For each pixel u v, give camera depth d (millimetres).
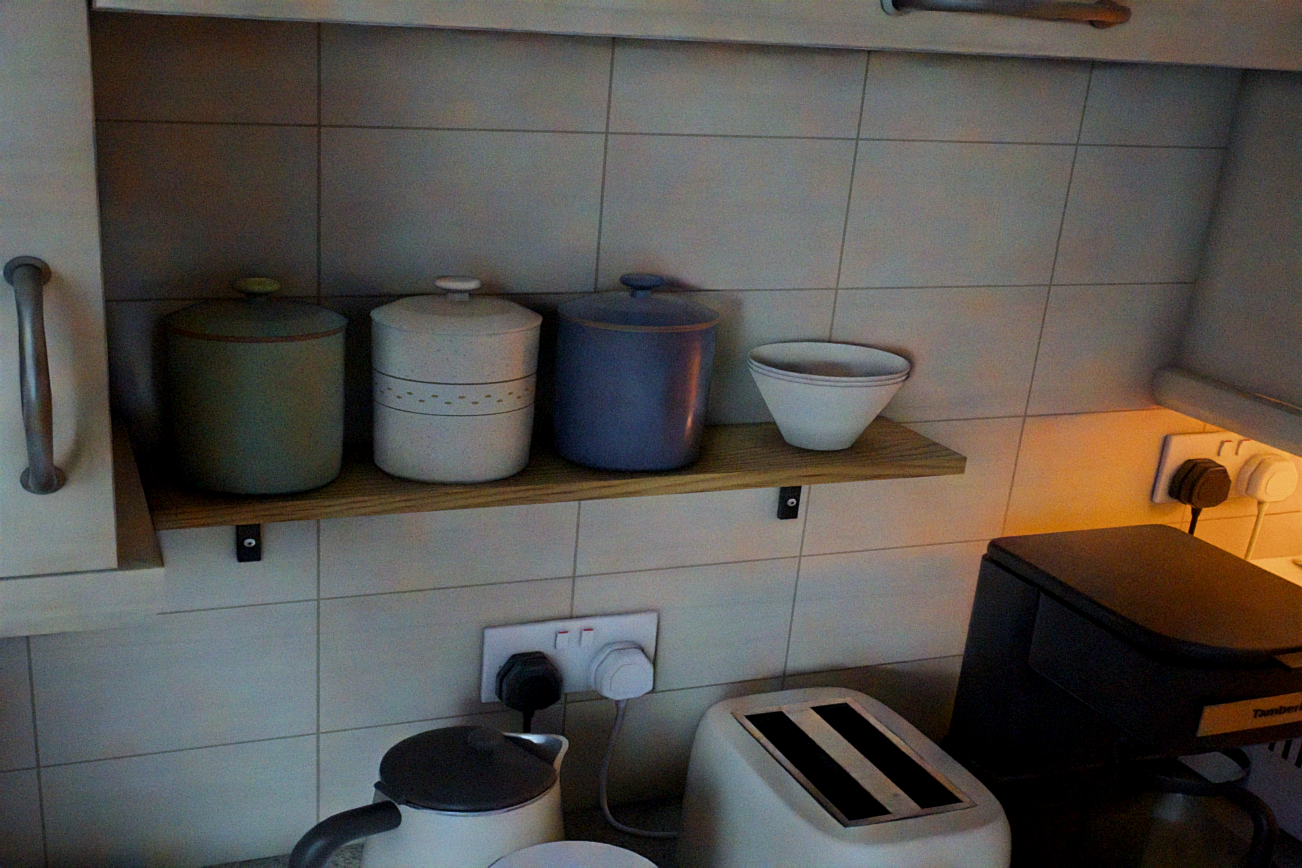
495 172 1065
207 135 985
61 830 1141
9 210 669
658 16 742
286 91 992
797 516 1267
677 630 1278
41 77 653
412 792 984
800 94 1127
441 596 1182
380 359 1005
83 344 703
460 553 1174
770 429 1205
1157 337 1345
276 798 1199
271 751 1181
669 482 1068
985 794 1070
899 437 1202
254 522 966
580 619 1231
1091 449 1368
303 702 1174
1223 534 1473
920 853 1003
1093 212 1267
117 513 835
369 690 1192
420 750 1034
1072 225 1264
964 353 1275
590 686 1257
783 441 1172
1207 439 1404
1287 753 1313
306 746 1191
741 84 1107
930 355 1263
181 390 954
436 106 1032
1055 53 832
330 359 967
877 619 1354
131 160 974
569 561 1213
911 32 795
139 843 1170
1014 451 1336
